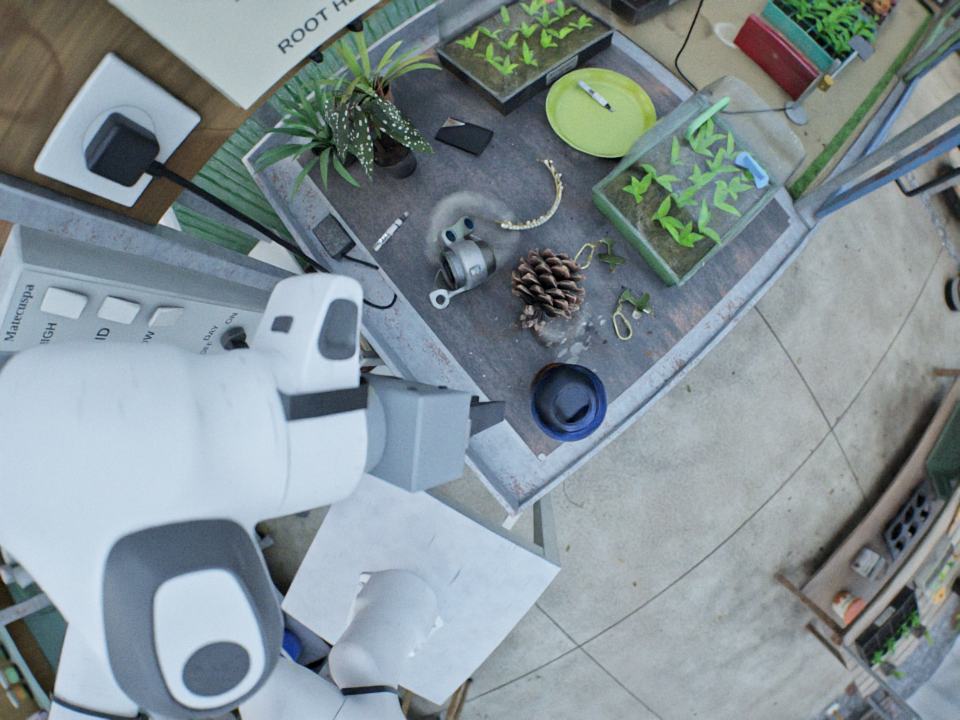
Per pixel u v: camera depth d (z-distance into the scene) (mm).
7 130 92
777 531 1249
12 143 99
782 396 1283
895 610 624
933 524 682
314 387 169
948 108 185
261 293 440
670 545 1320
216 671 97
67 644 107
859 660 574
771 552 1246
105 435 91
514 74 622
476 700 1384
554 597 1372
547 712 1334
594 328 627
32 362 80
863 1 478
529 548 635
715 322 605
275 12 143
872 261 1224
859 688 640
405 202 682
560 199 644
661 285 614
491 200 660
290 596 681
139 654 76
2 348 148
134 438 100
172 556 98
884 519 1008
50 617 694
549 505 920
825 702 1073
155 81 153
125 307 232
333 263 704
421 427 207
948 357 1109
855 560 1015
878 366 1204
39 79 91
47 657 566
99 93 124
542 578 616
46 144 118
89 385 93
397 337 680
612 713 1289
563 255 550
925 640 952
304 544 1528
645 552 1333
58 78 100
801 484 1245
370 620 505
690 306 606
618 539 1353
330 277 184
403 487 209
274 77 179
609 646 1323
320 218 713
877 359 1205
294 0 143
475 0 695
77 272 182
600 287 629
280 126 685
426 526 648
